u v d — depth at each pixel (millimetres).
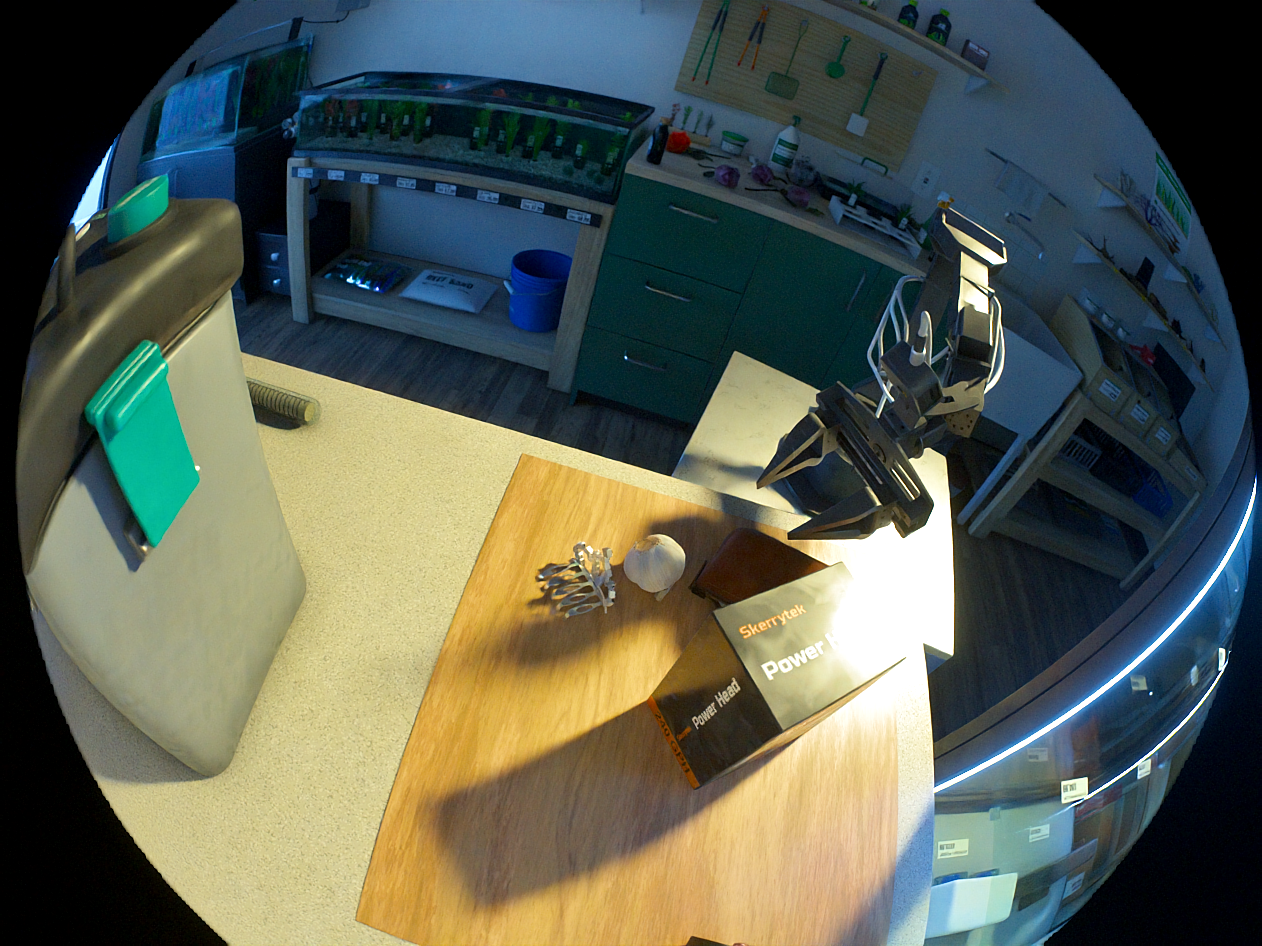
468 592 435
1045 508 2105
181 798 235
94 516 139
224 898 192
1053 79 1162
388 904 253
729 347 1724
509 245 2209
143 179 1432
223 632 266
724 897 310
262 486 292
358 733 333
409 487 489
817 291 1539
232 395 237
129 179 1410
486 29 1540
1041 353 1482
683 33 1504
